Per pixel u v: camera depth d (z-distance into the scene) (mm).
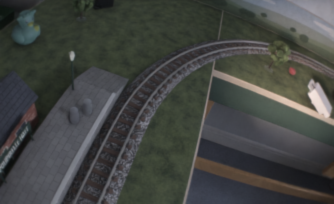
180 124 502
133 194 375
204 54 681
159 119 497
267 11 919
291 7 873
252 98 690
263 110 708
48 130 379
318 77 817
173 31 748
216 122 1471
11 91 335
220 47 746
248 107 716
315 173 1564
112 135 440
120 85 511
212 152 1520
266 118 726
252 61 747
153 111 505
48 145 360
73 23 660
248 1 914
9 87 333
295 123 709
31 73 492
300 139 1391
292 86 715
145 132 467
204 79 621
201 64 658
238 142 1523
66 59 550
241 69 697
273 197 1373
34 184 309
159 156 438
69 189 347
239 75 674
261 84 673
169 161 436
